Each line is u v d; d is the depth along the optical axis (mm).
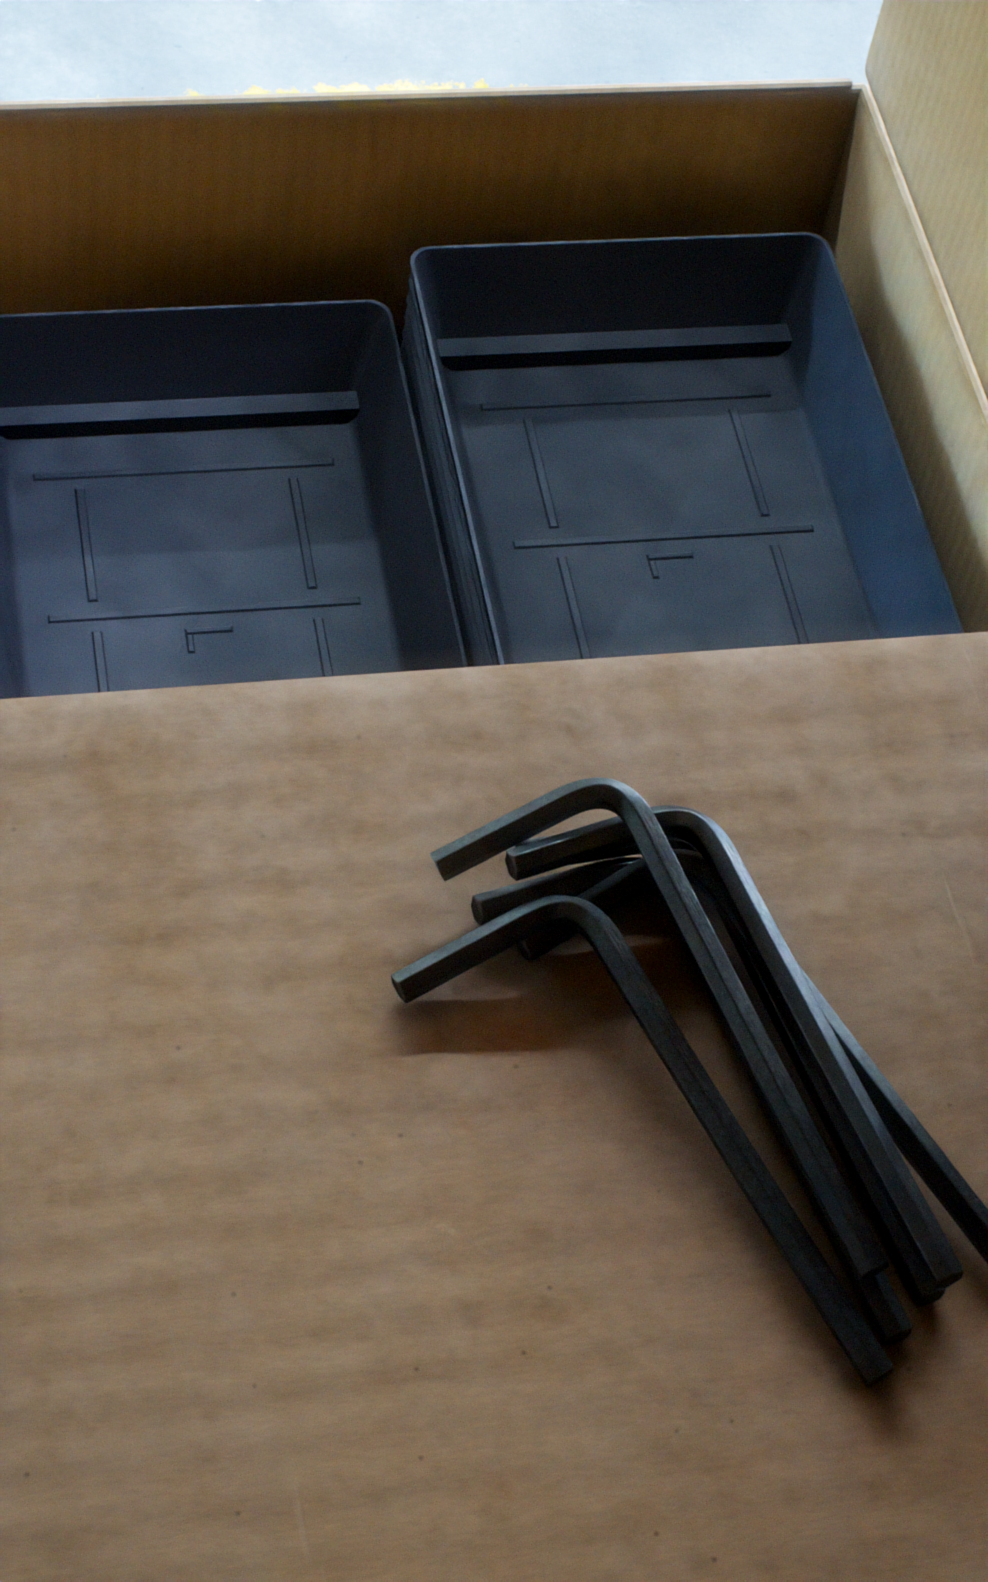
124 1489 347
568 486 1098
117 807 408
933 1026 400
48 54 1935
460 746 421
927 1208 366
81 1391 354
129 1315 361
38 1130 376
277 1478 350
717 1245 376
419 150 1132
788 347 1152
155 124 1100
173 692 422
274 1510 348
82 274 1155
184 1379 357
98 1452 350
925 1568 352
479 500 1089
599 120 1135
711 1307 370
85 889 399
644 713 428
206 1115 379
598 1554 348
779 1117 376
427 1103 384
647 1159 382
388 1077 386
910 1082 394
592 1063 390
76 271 1153
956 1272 361
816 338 1133
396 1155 379
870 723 432
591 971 399
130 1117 378
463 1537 348
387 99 1110
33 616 1067
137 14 1970
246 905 400
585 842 397
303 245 1163
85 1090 380
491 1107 385
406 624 1072
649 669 434
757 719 430
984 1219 375
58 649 1059
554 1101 386
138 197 1128
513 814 399
